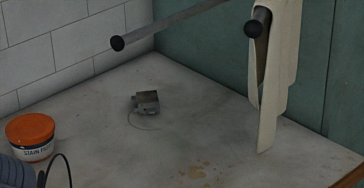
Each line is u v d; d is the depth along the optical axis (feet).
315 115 4.401
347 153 4.236
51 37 4.706
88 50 4.988
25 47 4.587
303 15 4.143
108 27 5.034
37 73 4.745
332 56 4.105
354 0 3.955
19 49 4.560
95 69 5.110
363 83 4.452
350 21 4.019
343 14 3.932
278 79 3.071
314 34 4.137
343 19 3.954
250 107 4.703
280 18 2.927
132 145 4.365
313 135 4.406
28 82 4.722
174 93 4.883
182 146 4.342
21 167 2.278
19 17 4.460
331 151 4.258
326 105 4.301
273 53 2.927
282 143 4.342
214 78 5.033
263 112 3.085
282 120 4.560
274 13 2.801
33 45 4.627
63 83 4.946
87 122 4.599
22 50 4.580
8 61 4.536
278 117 4.591
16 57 4.569
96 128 4.537
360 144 4.792
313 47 4.184
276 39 2.908
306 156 4.221
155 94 4.697
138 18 5.211
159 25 3.253
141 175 4.105
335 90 4.226
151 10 5.274
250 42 2.961
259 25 2.655
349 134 4.607
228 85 4.943
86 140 4.424
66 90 4.955
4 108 4.667
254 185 4.000
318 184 3.992
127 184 4.037
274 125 3.212
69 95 4.896
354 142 4.711
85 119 4.630
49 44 4.718
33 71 4.714
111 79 5.071
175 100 4.804
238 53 4.724
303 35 4.207
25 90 4.731
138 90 4.930
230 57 4.804
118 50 3.123
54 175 4.127
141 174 4.113
